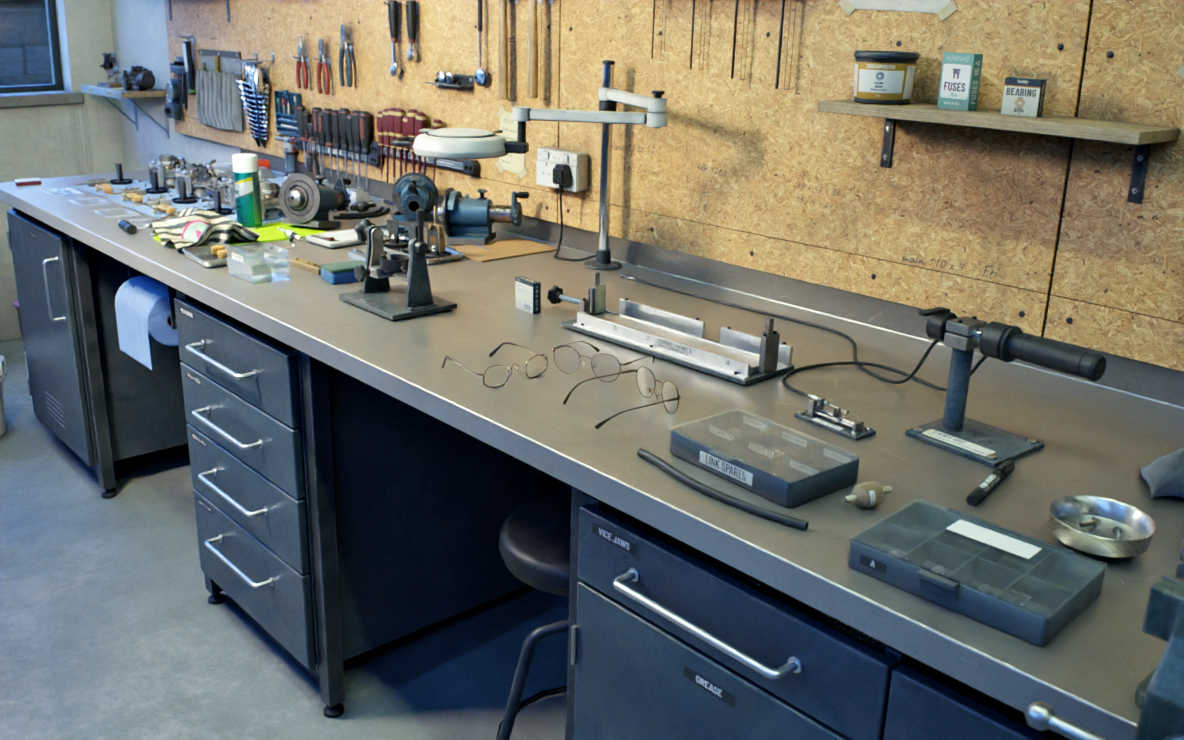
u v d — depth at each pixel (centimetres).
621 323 191.4
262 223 283.5
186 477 342.5
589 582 145.3
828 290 207.1
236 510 238.5
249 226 273.1
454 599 247.8
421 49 291.4
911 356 183.5
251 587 240.6
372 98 314.9
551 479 290.8
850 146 195.4
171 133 444.2
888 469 136.6
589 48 241.9
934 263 187.1
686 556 131.3
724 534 118.9
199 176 316.9
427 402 161.5
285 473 214.6
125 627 258.7
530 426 147.7
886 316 198.4
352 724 225.9
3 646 248.7
